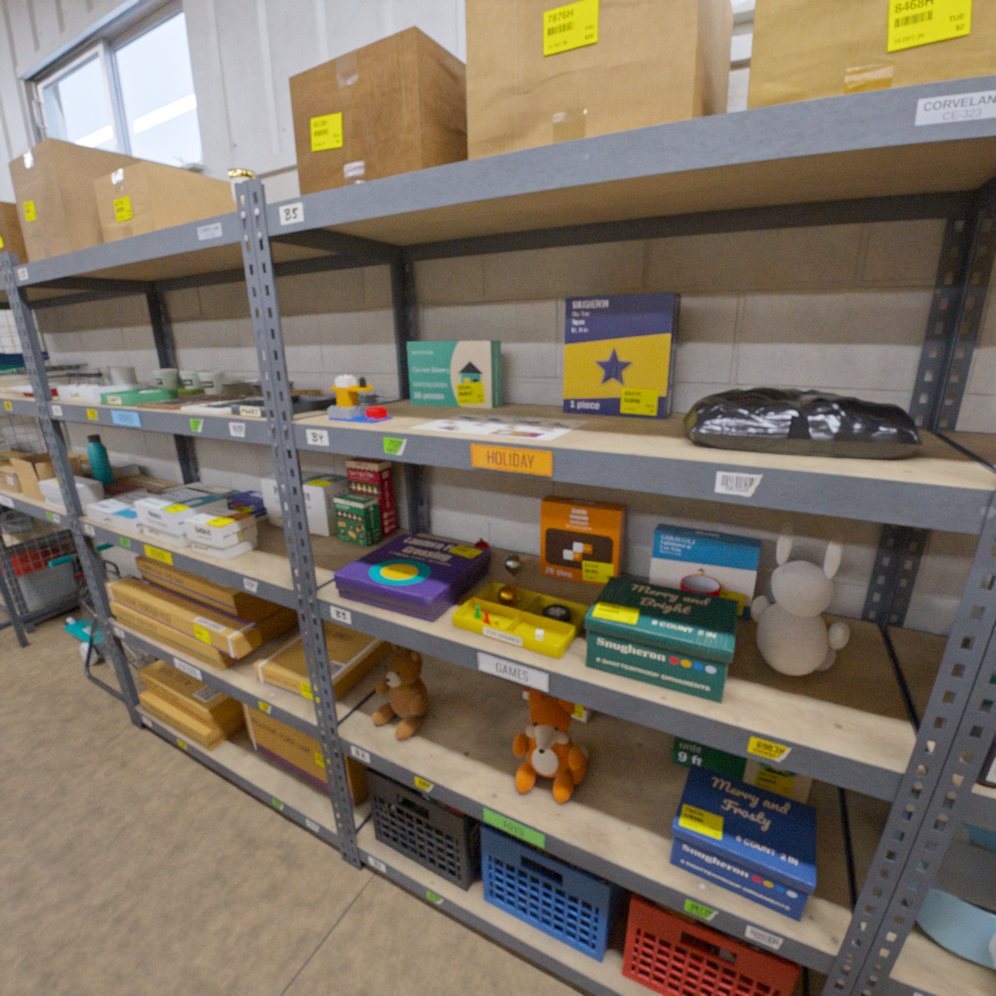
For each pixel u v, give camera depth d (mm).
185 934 1291
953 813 653
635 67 617
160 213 1191
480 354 1190
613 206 939
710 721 792
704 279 1037
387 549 1296
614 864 979
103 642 2261
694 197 875
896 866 710
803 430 698
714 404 780
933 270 859
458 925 1325
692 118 607
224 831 1590
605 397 1082
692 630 841
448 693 1476
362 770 1580
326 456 1717
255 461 1910
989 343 850
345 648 1596
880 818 1048
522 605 1138
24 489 2010
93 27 1683
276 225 924
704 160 587
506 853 1193
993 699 595
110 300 2085
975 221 784
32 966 1196
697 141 584
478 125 730
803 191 827
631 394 1050
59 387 1590
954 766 637
